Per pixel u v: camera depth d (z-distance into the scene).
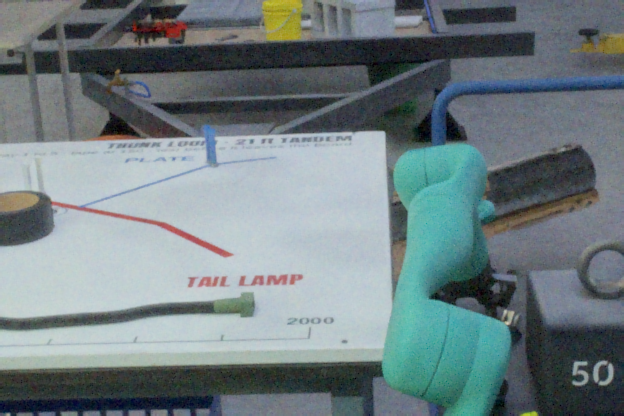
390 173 3.275
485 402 1.048
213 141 1.951
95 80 4.751
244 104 4.323
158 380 1.311
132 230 1.687
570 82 2.176
